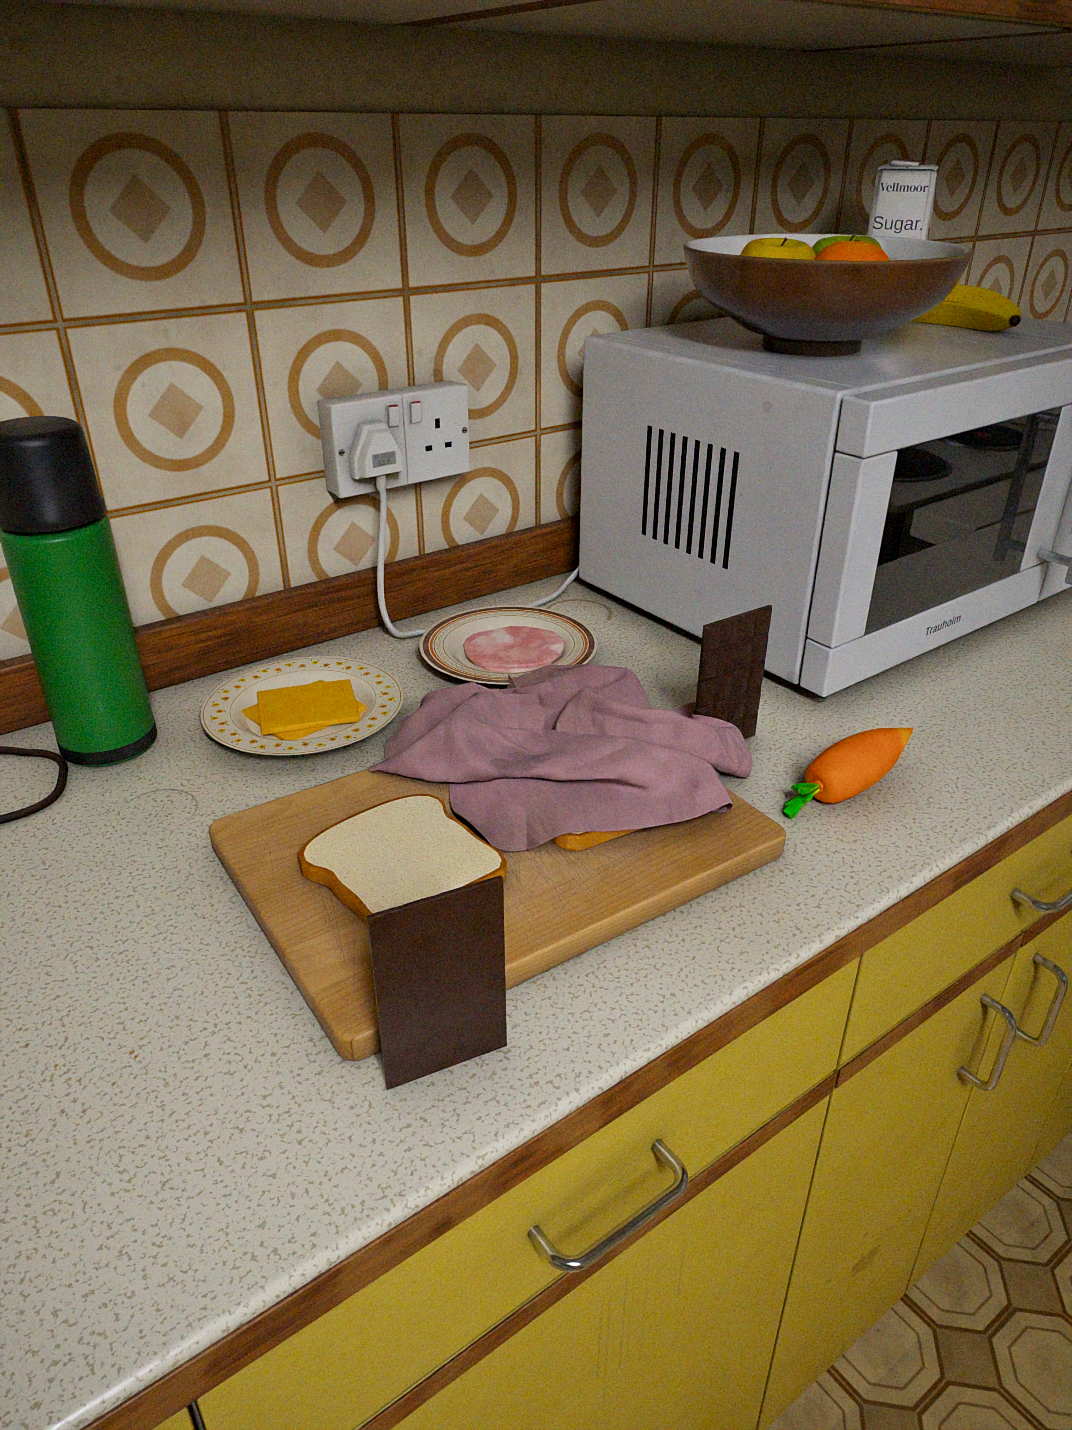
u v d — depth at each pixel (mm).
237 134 778
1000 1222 1414
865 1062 813
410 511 1013
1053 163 1419
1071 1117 1387
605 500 1027
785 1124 764
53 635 738
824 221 1196
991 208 1377
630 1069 546
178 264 791
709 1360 886
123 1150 498
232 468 884
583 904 627
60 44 694
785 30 866
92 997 586
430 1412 612
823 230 1201
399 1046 517
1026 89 1328
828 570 821
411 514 1015
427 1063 533
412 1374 580
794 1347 1030
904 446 787
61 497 697
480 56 873
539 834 676
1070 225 1507
